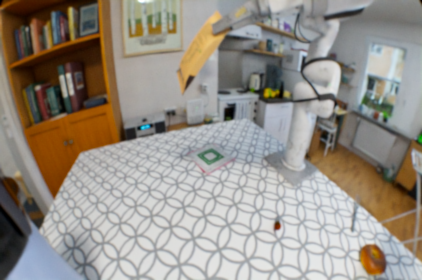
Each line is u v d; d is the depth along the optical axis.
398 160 1.596
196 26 1.157
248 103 1.673
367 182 1.748
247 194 0.523
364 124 2.178
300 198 0.490
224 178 0.595
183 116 1.400
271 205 0.476
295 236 0.373
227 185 0.562
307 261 0.307
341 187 1.742
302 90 0.490
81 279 0.177
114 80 0.993
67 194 0.464
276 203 0.482
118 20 0.885
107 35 0.786
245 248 0.361
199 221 0.435
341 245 0.318
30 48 0.530
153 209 0.463
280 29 1.740
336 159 2.338
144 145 0.807
